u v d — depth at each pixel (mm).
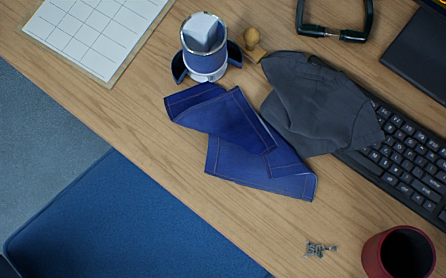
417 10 1063
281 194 979
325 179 989
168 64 1047
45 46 1053
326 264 951
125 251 1229
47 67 1046
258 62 1037
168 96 1027
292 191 980
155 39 1061
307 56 1051
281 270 948
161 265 1222
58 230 1235
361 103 998
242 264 1220
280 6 1078
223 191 984
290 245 959
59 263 1219
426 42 1043
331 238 962
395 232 918
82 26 1062
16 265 1228
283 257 954
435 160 980
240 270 1218
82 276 1206
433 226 967
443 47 1040
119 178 1262
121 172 1266
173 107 1022
